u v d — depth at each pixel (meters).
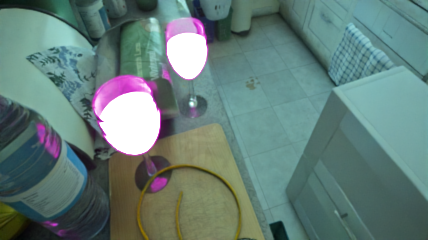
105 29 0.715
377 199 0.756
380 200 0.745
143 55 0.496
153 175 0.430
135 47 0.513
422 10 1.143
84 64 0.529
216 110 0.569
